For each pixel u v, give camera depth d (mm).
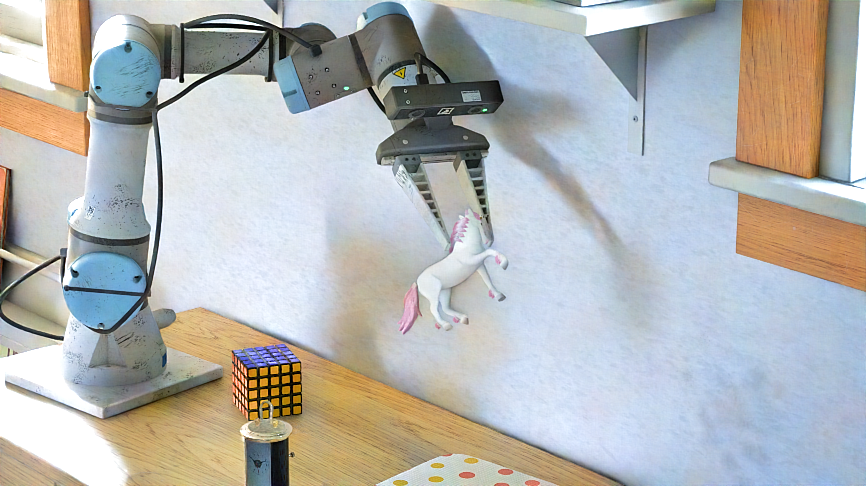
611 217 2229
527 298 2354
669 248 2174
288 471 2162
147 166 2885
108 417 2444
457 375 2472
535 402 2377
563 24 1970
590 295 2276
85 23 2917
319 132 2580
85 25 2917
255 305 2755
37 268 2457
